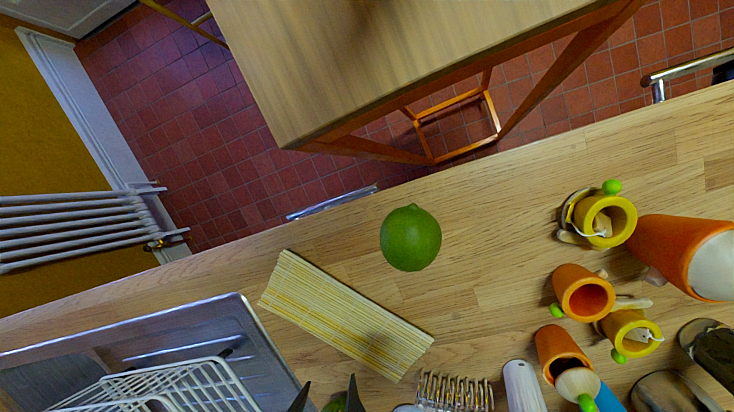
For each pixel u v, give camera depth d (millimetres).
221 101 1091
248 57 166
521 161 185
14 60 913
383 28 154
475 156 1066
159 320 264
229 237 1292
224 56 1036
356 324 232
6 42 904
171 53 1050
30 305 805
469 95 880
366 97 167
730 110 162
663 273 148
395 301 229
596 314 171
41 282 841
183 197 1251
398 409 259
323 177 1151
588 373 173
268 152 1139
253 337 257
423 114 911
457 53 155
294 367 267
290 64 165
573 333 223
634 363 227
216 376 292
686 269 128
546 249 202
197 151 1170
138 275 252
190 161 1189
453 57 156
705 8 843
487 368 242
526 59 946
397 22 153
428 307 227
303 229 217
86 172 1032
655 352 222
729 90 159
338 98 168
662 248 146
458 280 217
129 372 269
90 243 959
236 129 1123
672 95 931
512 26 148
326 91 168
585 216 157
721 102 162
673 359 222
